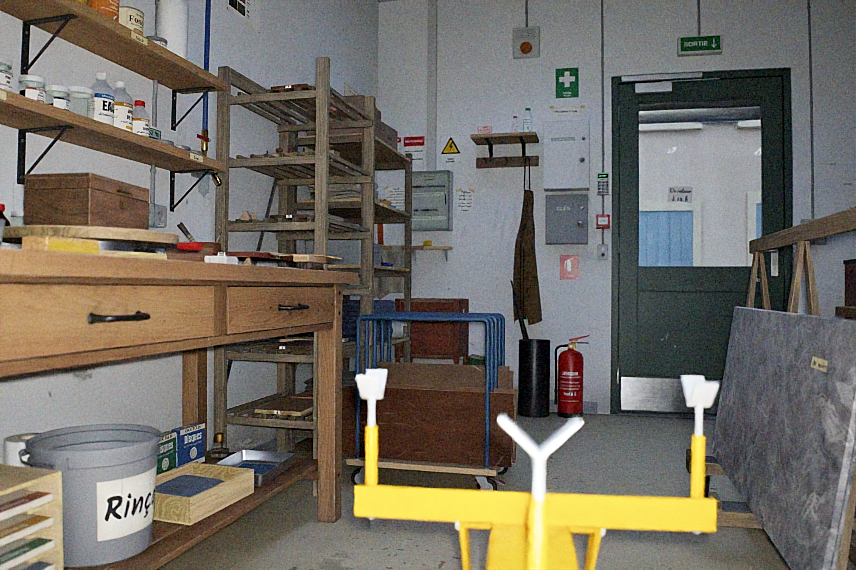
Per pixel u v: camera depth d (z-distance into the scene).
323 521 2.269
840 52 3.962
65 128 1.730
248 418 2.658
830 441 1.357
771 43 4.062
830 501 1.302
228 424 2.812
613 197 4.310
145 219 1.634
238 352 2.676
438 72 4.588
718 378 4.155
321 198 2.555
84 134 1.820
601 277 4.311
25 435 1.621
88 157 2.012
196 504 1.687
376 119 3.501
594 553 1.006
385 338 3.570
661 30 4.226
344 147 3.502
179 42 2.220
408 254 3.909
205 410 2.443
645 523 0.909
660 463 3.064
